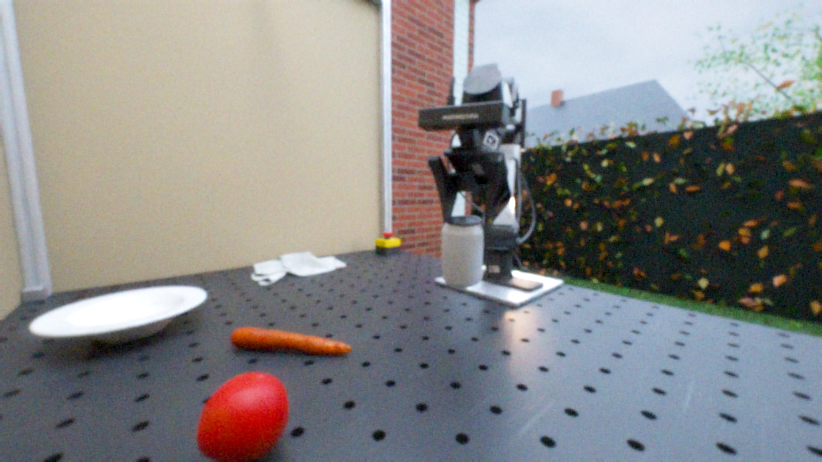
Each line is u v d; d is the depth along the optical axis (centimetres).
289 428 26.5
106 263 69.0
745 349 40.5
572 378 33.9
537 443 24.9
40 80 60.5
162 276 76.0
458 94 275.6
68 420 27.6
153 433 25.9
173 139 75.2
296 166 96.3
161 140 73.7
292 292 64.8
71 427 26.6
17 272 57.2
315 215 102.0
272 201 92.3
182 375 34.4
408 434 25.9
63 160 63.4
